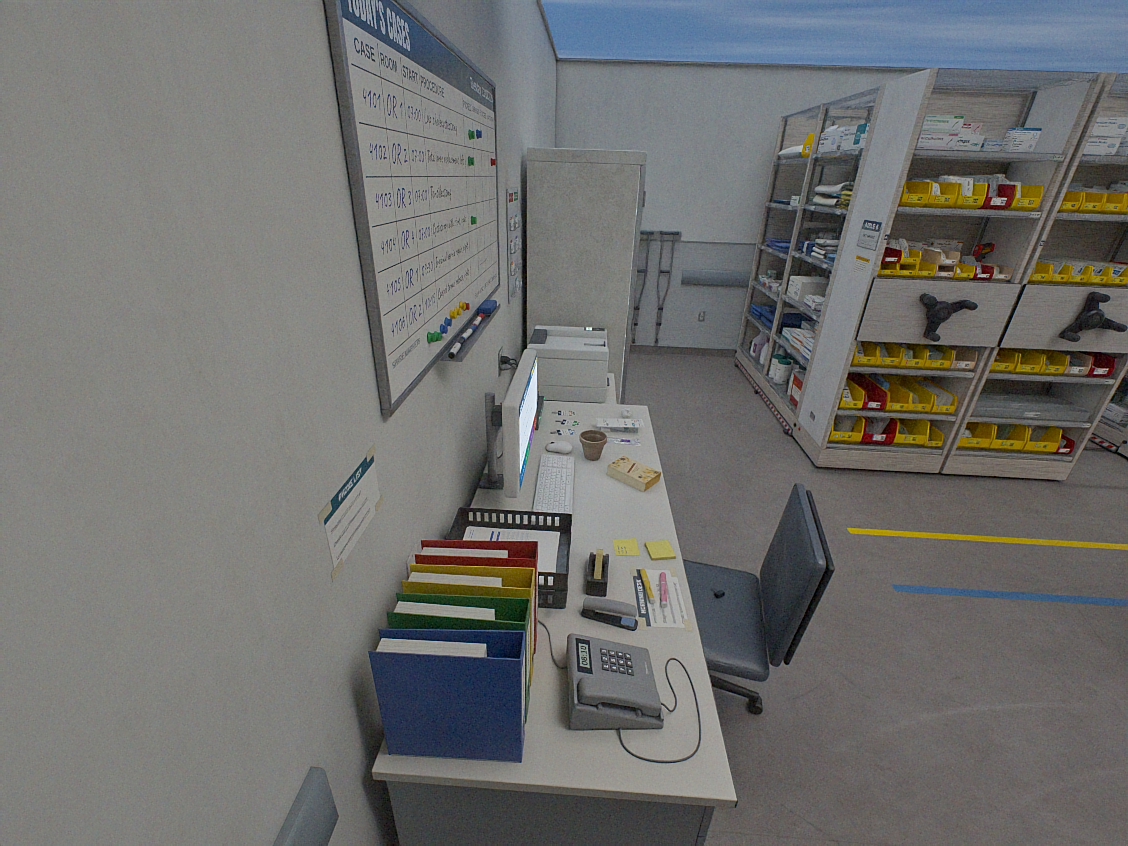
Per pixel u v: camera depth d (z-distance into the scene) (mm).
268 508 652
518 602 990
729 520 2967
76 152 388
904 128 2710
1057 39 3465
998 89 2886
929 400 3301
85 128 394
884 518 3034
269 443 647
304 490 736
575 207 2764
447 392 1484
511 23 2209
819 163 4211
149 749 485
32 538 371
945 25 3251
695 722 1076
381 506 1029
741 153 4793
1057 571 2659
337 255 796
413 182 1074
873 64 4368
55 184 374
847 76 4487
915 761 1757
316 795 775
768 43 3821
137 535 459
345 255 822
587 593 1388
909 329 3031
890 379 3513
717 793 953
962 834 1563
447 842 1087
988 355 3130
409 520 1206
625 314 3006
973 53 3899
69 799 409
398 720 947
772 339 4507
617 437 2239
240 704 617
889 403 3291
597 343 2805
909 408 3304
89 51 393
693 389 4796
